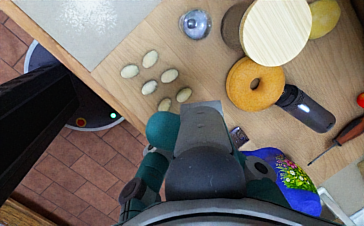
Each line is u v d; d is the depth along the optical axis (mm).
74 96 1002
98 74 354
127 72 346
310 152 463
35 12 330
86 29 346
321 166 481
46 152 1398
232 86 351
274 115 420
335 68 398
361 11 360
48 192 1509
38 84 730
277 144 446
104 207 1611
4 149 528
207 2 333
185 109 80
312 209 349
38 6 327
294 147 453
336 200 555
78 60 362
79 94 1039
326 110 390
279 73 346
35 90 706
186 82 376
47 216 1585
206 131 53
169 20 337
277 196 82
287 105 369
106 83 361
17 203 1384
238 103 361
